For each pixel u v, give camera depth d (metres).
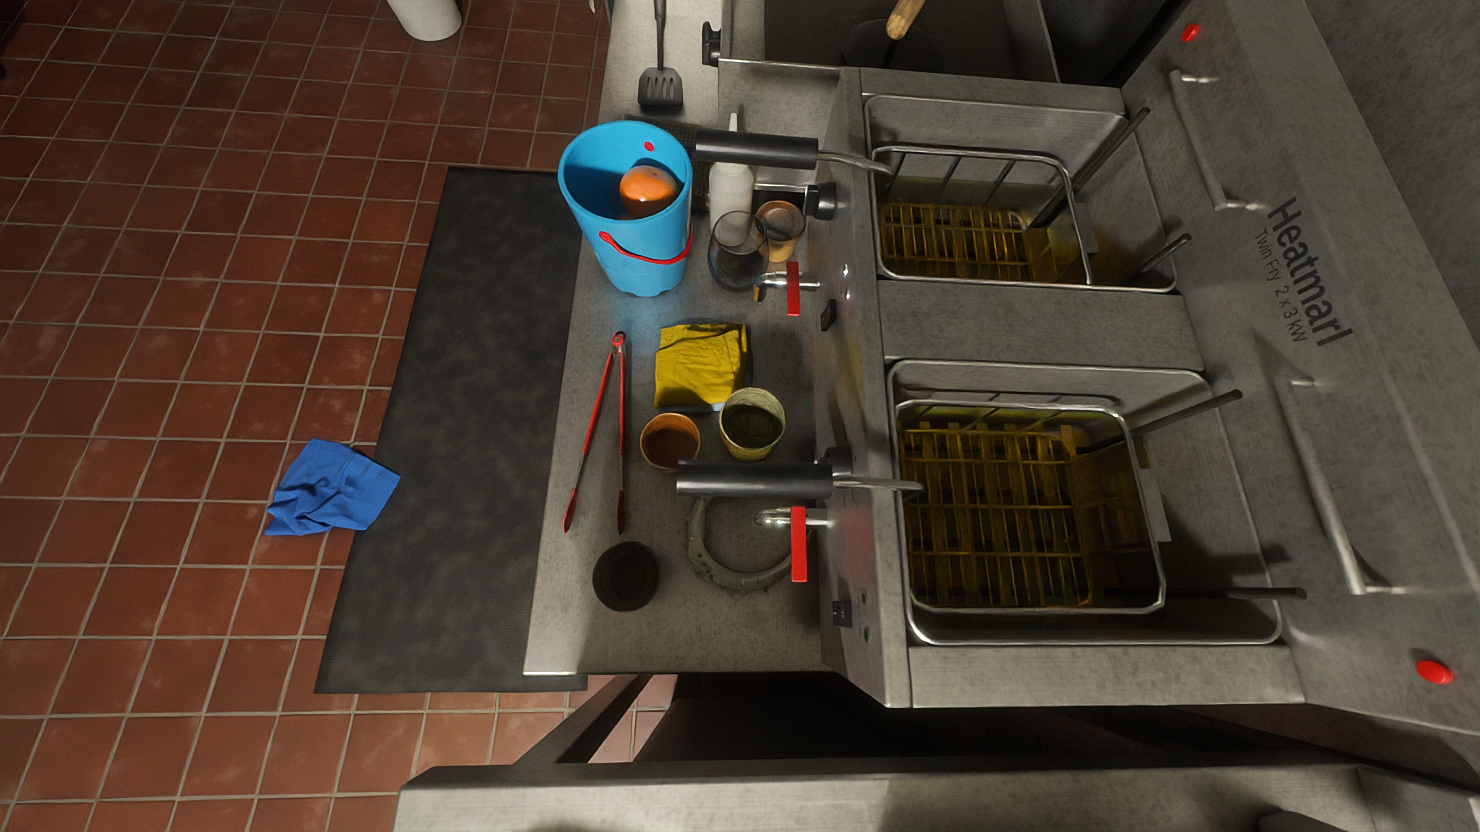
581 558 0.603
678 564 0.609
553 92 1.675
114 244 1.385
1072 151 0.521
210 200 1.450
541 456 1.284
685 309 0.720
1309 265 0.330
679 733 0.811
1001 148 0.518
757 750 0.714
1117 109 0.485
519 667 1.131
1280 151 0.349
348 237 1.447
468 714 1.101
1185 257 0.419
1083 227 0.488
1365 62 0.383
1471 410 0.285
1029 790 0.341
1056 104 0.480
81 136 1.483
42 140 1.470
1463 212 0.329
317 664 1.108
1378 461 0.293
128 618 1.108
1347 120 0.354
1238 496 0.367
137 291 1.346
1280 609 0.341
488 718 1.101
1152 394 0.433
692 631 0.587
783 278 0.566
